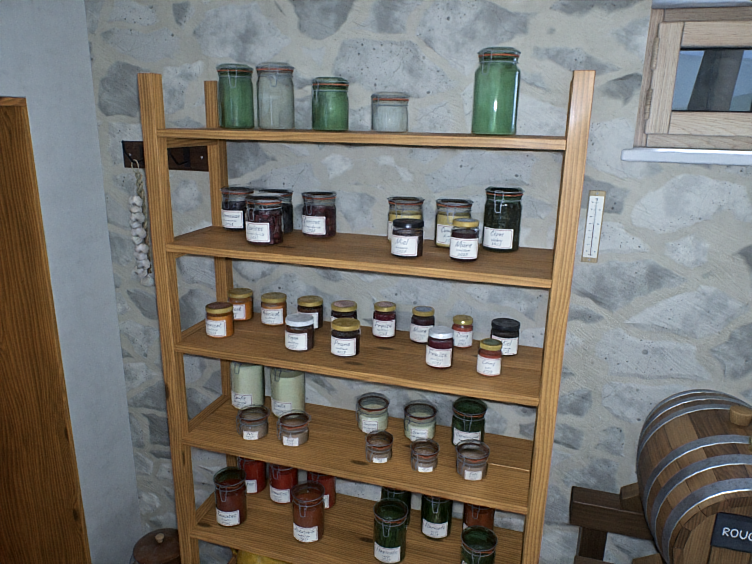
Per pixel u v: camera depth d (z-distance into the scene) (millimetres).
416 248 1461
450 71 1592
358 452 1714
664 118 1595
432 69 1605
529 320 1706
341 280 1854
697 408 1436
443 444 1764
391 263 1432
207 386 2126
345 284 1853
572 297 1652
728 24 1496
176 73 1839
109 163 2003
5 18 1614
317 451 1715
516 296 1699
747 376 1566
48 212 1821
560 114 1538
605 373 1679
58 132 1827
